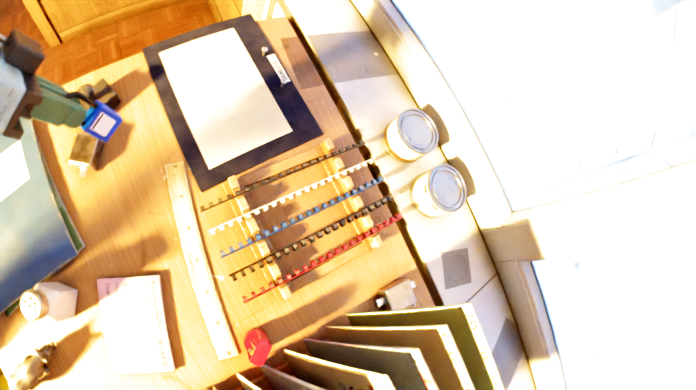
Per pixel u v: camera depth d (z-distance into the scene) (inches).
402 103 23.91
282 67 20.81
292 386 12.08
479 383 11.68
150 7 45.96
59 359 11.25
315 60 22.92
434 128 21.44
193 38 18.97
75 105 8.98
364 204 20.48
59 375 10.93
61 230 12.88
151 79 17.37
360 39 24.25
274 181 18.76
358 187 19.48
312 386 10.47
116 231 14.67
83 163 13.74
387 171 21.75
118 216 14.90
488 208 22.01
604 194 13.46
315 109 20.99
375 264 19.70
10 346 9.88
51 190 13.11
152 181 16.11
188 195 16.61
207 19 50.57
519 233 19.98
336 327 16.14
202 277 15.80
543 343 20.58
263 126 19.23
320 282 18.19
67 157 14.28
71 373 11.33
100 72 16.10
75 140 13.76
